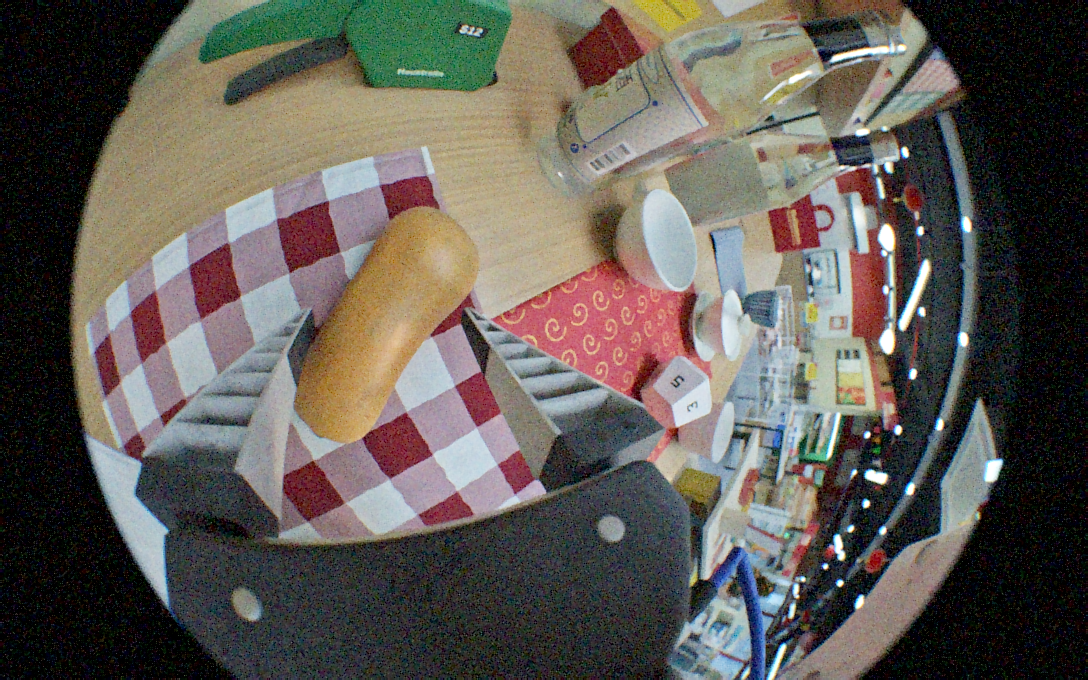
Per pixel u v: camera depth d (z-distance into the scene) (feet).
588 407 0.325
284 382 0.219
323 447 0.401
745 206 0.690
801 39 0.169
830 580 6.436
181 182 0.183
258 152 0.308
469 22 0.346
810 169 0.477
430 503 0.517
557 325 0.744
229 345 0.298
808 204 2.512
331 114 0.398
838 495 14.096
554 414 0.297
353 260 0.458
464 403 0.585
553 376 0.336
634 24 0.644
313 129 0.380
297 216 0.384
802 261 9.472
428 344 0.546
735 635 3.885
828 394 10.138
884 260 8.631
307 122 0.367
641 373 0.958
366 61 0.349
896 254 8.020
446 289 0.404
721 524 3.449
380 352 0.354
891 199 7.149
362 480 0.438
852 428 13.023
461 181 0.594
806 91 1.599
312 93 0.358
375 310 0.348
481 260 0.624
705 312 1.098
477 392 0.604
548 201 0.741
